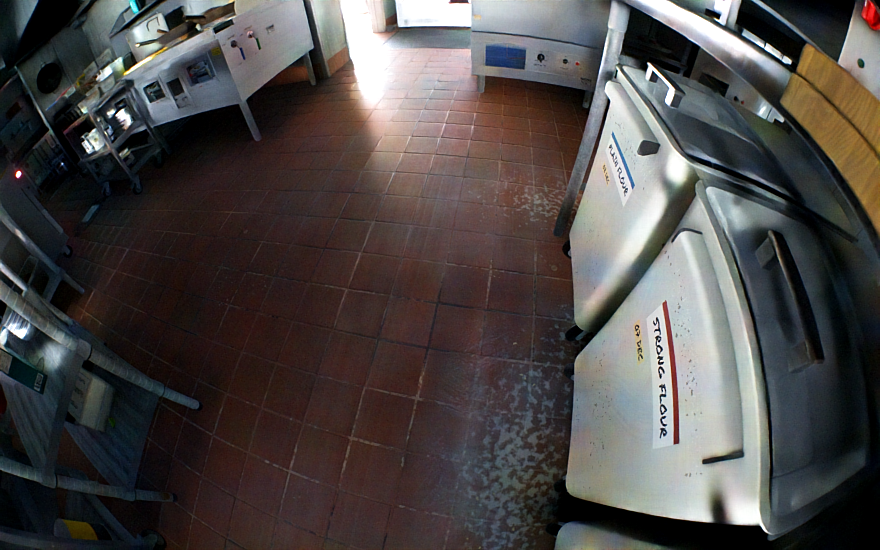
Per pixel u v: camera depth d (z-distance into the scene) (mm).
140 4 1310
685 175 346
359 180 1389
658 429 313
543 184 1310
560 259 1089
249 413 839
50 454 256
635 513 599
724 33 151
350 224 1240
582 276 804
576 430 631
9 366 230
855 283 171
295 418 834
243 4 1111
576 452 592
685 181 352
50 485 221
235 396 871
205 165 1665
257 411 844
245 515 655
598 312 711
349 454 776
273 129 1789
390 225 1221
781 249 168
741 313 200
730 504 142
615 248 584
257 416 835
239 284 1117
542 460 733
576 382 713
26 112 1849
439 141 1528
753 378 167
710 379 206
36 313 289
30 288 529
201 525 614
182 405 843
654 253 490
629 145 513
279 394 875
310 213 1295
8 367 226
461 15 2803
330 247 1180
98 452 504
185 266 1193
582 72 1494
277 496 699
